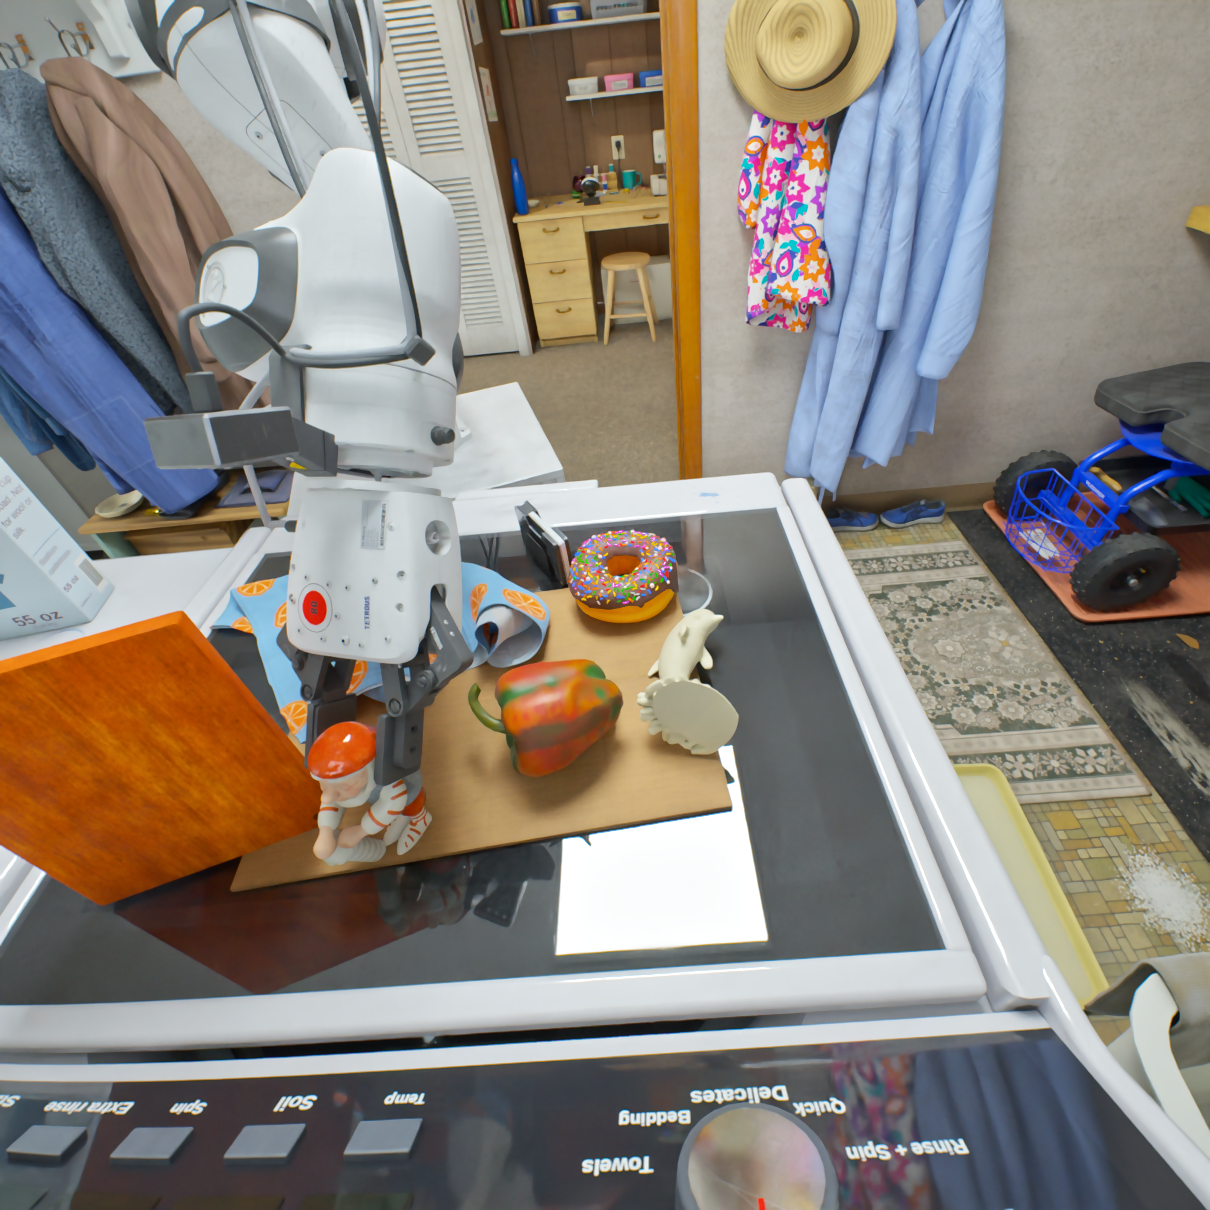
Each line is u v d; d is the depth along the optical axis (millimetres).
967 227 1349
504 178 3200
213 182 1412
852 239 1366
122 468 1497
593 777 423
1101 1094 255
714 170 1429
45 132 1222
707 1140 227
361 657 337
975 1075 271
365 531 331
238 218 1462
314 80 430
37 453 1622
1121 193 1487
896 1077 274
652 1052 305
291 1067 315
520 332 3518
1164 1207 205
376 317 323
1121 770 1336
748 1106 240
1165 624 1640
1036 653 1598
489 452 1037
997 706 1490
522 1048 314
